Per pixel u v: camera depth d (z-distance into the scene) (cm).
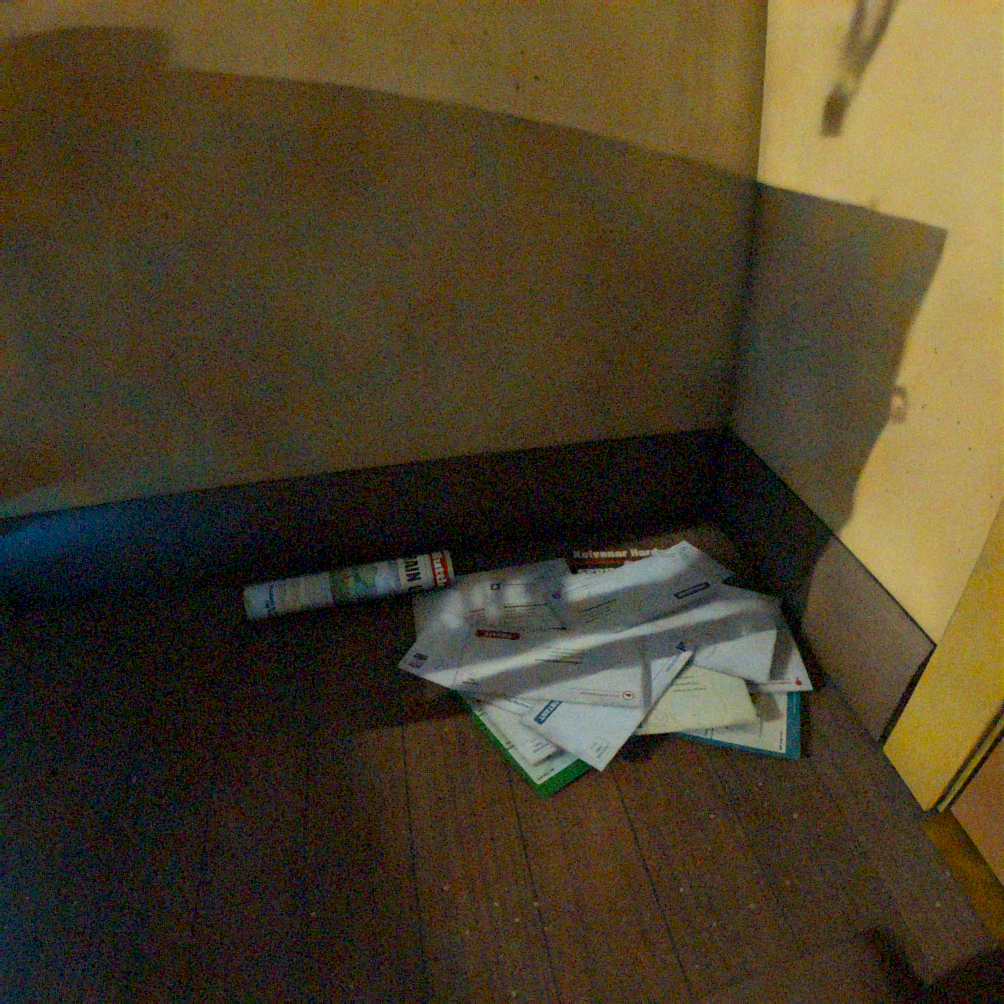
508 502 93.3
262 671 75.7
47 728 66.0
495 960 46.8
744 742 64.3
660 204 75.8
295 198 67.6
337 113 63.5
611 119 69.2
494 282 77.7
